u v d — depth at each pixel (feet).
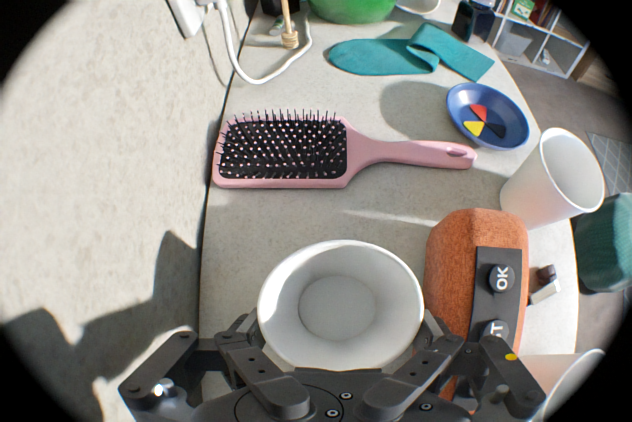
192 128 0.788
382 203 0.845
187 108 0.743
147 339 0.507
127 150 0.493
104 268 0.417
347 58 1.066
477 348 0.342
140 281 0.525
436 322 0.434
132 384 0.229
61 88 0.286
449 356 0.298
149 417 0.212
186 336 0.375
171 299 0.643
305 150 0.853
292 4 1.180
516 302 0.484
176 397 0.254
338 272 0.722
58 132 0.303
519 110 0.858
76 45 0.284
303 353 0.504
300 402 0.218
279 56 1.108
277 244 0.820
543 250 0.751
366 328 0.697
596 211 2.663
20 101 0.211
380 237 0.809
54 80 0.265
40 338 0.230
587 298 2.834
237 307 0.760
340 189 0.868
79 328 0.320
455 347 0.337
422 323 0.443
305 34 1.136
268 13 1.235
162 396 0.249
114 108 0.433
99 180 0.414
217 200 0.879
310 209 0.851
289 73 1.061
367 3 0.991
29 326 0.217
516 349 0.456
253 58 1.115
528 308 0.690
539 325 0.662
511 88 1.004
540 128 3.941
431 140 0.914
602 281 2.373
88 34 0.300
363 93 1.001
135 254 0.519
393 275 0.539
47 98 0.263
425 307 0.621
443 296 0.548
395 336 0.496
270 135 0.878
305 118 0.917
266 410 0.228
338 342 0.667
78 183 0.361
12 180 0.223
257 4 1.390
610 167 3.566
